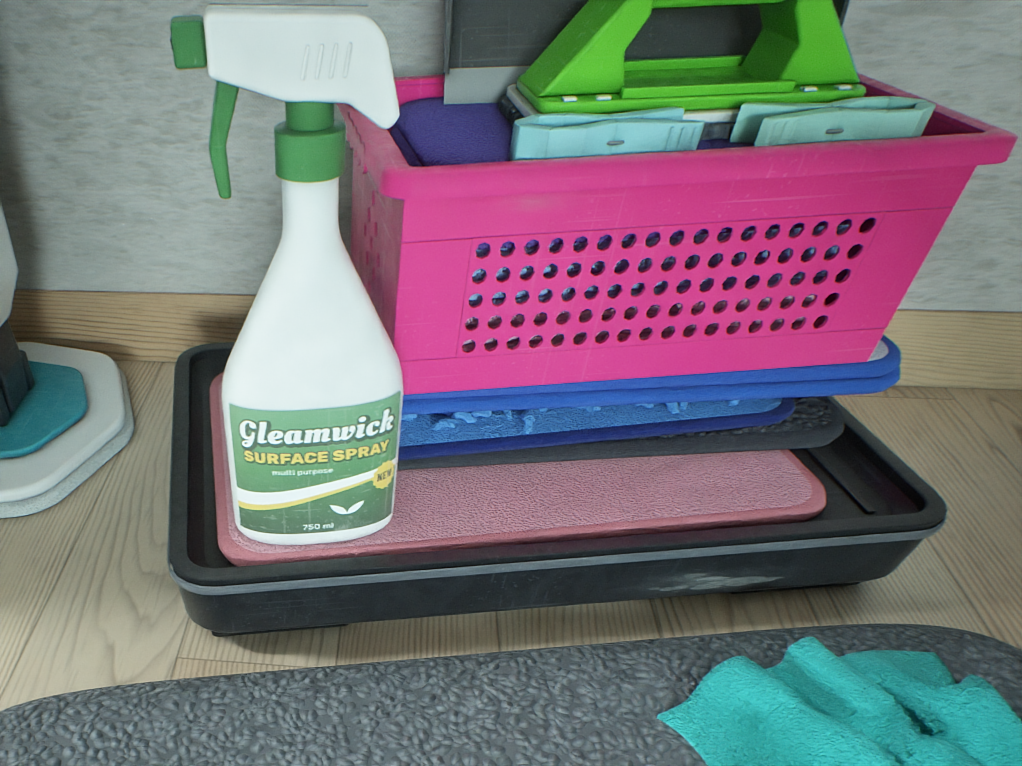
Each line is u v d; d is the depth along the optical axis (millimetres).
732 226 448
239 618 509
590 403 538
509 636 540
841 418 556
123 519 644
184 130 678
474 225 436
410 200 423
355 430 435
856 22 571
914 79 591
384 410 433
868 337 509
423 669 507
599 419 548
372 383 419
